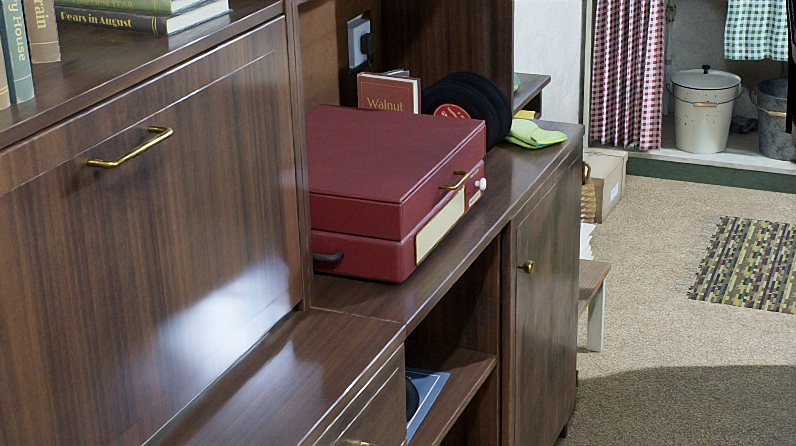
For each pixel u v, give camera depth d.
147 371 1.559
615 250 4.031
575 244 2.801
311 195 2.005
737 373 3.300
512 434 2.535
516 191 2.389
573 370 2.938
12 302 1.306
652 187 4.521
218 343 1.713
